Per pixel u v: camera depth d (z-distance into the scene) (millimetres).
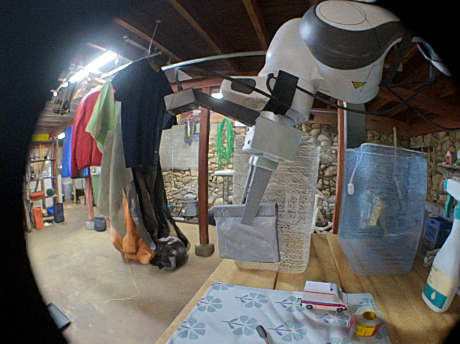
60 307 939
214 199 4179
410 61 1264
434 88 1497
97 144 1148
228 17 1146
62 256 1731
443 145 2082
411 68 1392
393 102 2633
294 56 235
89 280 1476
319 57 181
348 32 130
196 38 1444
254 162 271
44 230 2327
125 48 1214
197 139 4043
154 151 1279
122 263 1965
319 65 212
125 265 1936
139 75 970
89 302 1174
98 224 2754
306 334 245
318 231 3051
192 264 2182
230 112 269
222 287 365
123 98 941
